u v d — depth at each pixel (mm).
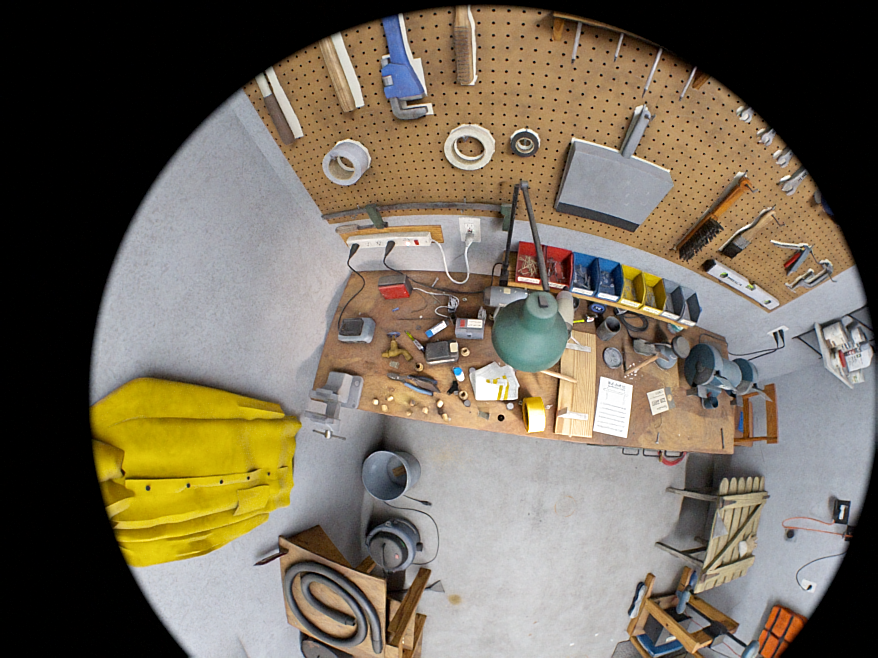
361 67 158
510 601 1475
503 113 290
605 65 139
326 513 1023
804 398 777
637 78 142
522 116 291
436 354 837
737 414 1265
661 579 1450
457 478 1667
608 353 880
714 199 318
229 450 421
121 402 130
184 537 242
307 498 877
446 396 858
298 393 806
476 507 1627
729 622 726
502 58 166
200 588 263
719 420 825
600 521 1587
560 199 483
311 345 844
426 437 1721
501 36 120
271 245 502
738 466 1337
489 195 533
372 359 887
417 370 864
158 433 213
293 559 643
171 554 192
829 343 393
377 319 918
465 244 714
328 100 214
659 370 870
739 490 1011
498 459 1689
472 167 420
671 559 1484
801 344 626
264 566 551
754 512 944
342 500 1189
